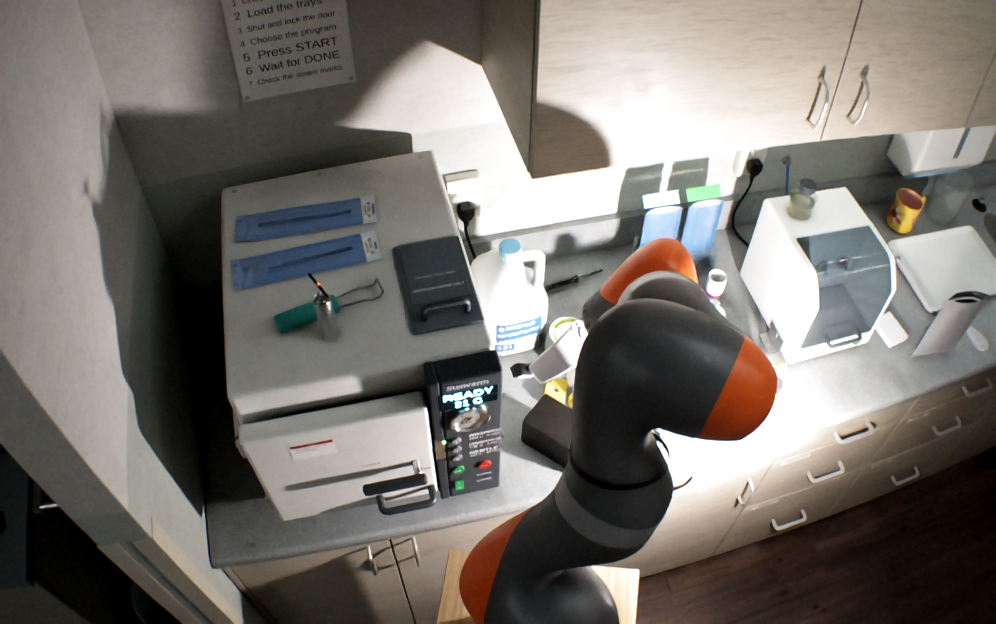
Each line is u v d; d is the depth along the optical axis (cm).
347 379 119.0
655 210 171.6
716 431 81.2
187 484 139.8
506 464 155.5
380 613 189.1
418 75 142.7
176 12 118.8
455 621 138.9
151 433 124.0
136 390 120.5
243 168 148.7
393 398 123.3
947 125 136.6
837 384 166.5
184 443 144.6
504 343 167.7
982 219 202.0
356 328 123.9
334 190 143.7
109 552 111.5
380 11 130.0
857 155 189.2
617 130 120.1
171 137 138.2
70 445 87.7
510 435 159.7
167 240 157.3
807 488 198.5
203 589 131.0
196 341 174.2
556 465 155.3
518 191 172.4
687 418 80.7
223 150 144.1
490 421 129.6
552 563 94.7
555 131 117.4
